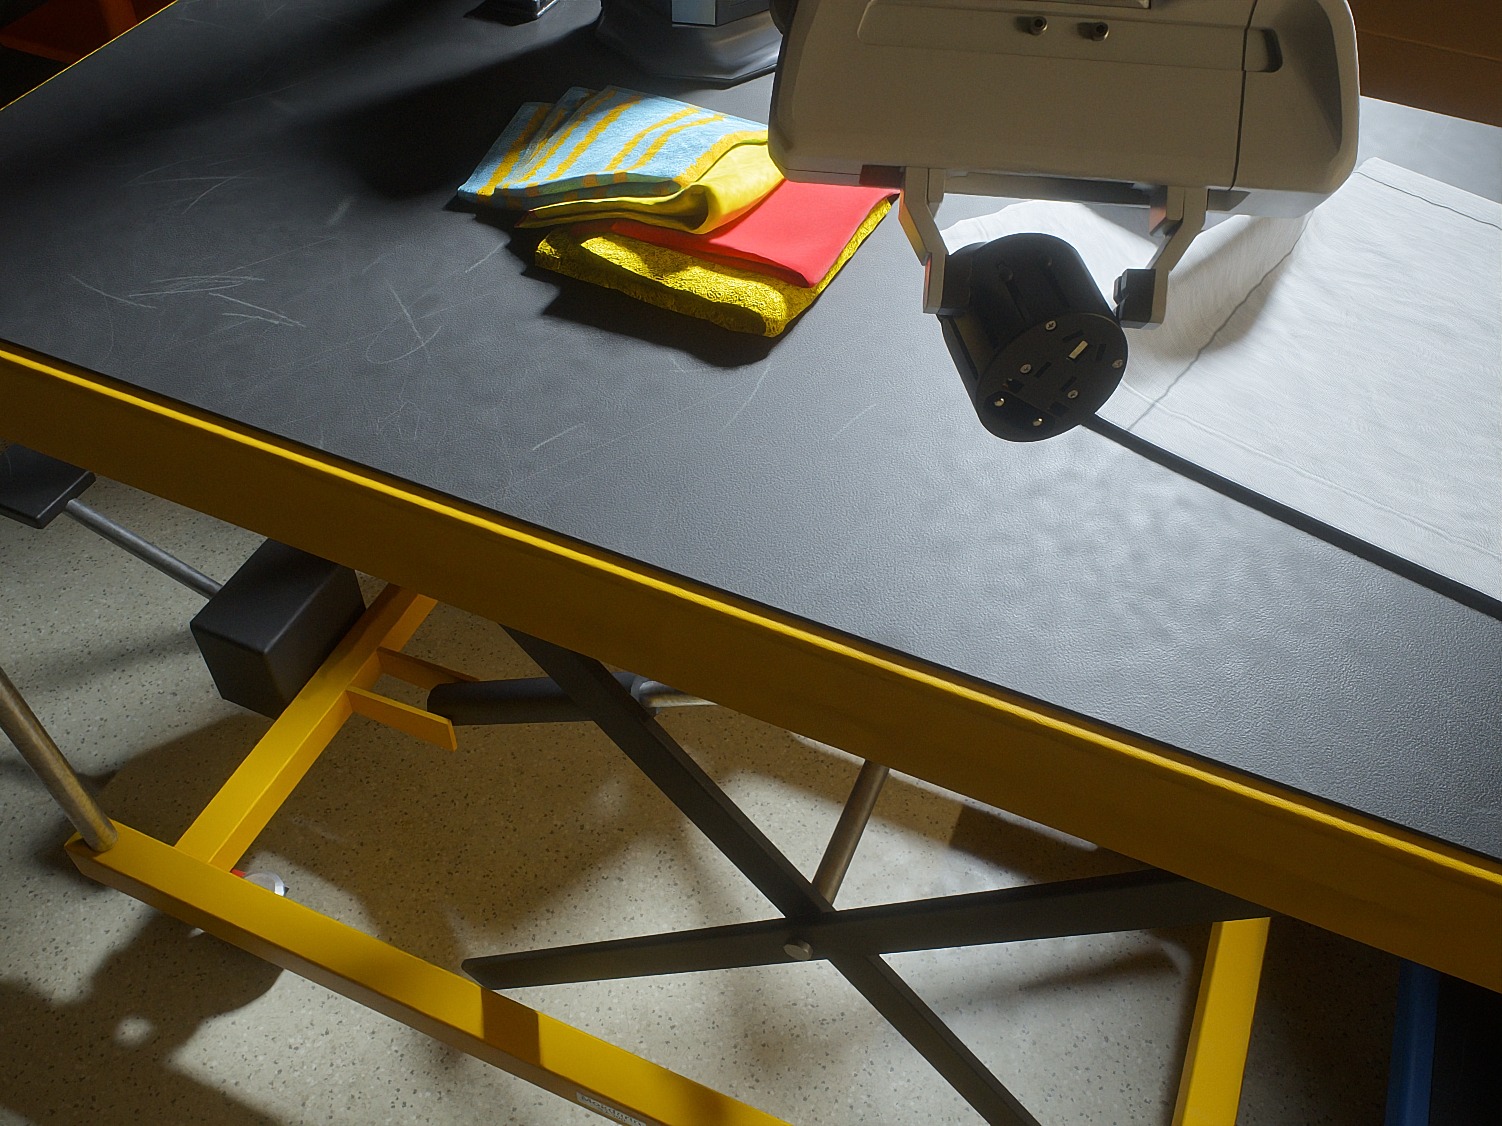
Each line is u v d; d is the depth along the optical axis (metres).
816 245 0.636
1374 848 0.455
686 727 1.434
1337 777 0.466
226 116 0.738
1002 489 0.558
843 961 0.833
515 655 1.491
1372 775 0.467
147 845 1.123
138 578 1.548
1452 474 0.568
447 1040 1.057
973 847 1.347
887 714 0.512
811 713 0.568
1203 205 0.447
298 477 0.563
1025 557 0.532
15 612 1.508
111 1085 1.156
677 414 0.583
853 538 0.536
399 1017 1.066
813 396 0.594
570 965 0.980
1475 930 0.461
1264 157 0.440
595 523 0.537
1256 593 0.524
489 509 0.541
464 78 0.774
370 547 0.618
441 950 1.252
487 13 0.830
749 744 1.422
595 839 1.338
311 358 0.600
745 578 0.520
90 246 0.652
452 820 1.347
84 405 0.594
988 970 1.258
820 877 0.827
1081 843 1.354
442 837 1.333
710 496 0.549
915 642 0.501
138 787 1.359
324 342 0.608
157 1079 1.161
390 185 0.696
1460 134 0.772
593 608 0.542
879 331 0.627
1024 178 0.471
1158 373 0.603
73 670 1.456
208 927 1.109
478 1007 1.039
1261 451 0.574
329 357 0.601
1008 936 0.697
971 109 0.442
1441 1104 0.994
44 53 1.538
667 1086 1.003
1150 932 1.290
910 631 0.505
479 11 0.831
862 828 0.856
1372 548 0.542
